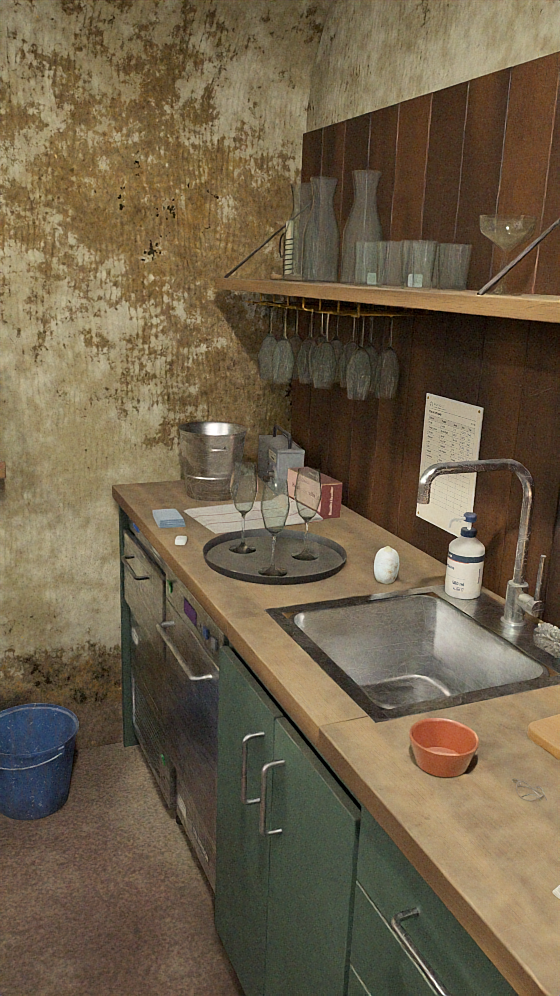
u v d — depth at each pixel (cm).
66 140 223.3
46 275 230.6
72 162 225.4
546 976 79.6
